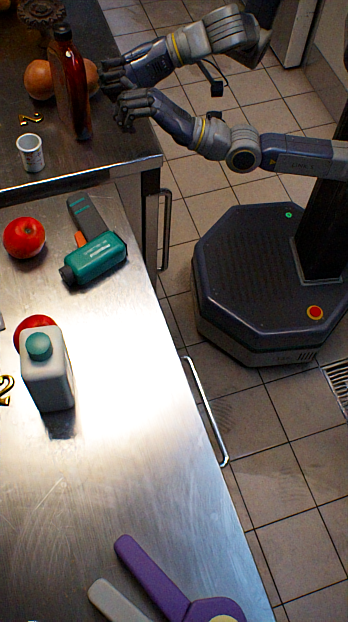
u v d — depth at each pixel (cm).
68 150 110.3
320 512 166.0
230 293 171.7
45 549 77.9
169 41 100.5
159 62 101.9
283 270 176.0
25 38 125.8
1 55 122.9
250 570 77.4
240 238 181.5
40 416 86.8
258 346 170.0
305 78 255.5
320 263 164.7
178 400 88.7
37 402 82.3
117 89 104.6
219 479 83.1
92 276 97.0
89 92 113.5
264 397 182.4
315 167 103.4
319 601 154.8
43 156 106.2
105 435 85.7
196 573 77.0
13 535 78.6
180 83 251.9
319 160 102.2
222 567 77.4
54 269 99.6
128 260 100.9
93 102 116.8
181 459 84.3
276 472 171.1
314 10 233.1
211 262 176.8
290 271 176.1
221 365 187.3
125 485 82.3
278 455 173.6
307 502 167.2
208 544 78.8
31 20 116.0
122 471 83.2
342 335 193.9
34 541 78.3
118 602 71.9
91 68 111.6
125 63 101.3
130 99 97.1
